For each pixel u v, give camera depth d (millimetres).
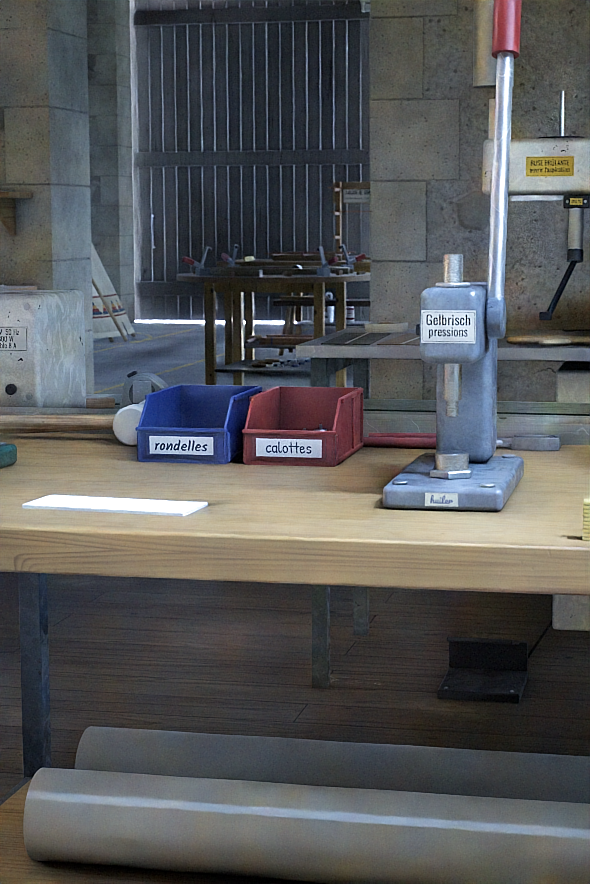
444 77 7013
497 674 4343
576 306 7016
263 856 2482
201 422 2039
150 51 19279
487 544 1410
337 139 18953
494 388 1723
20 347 2398
